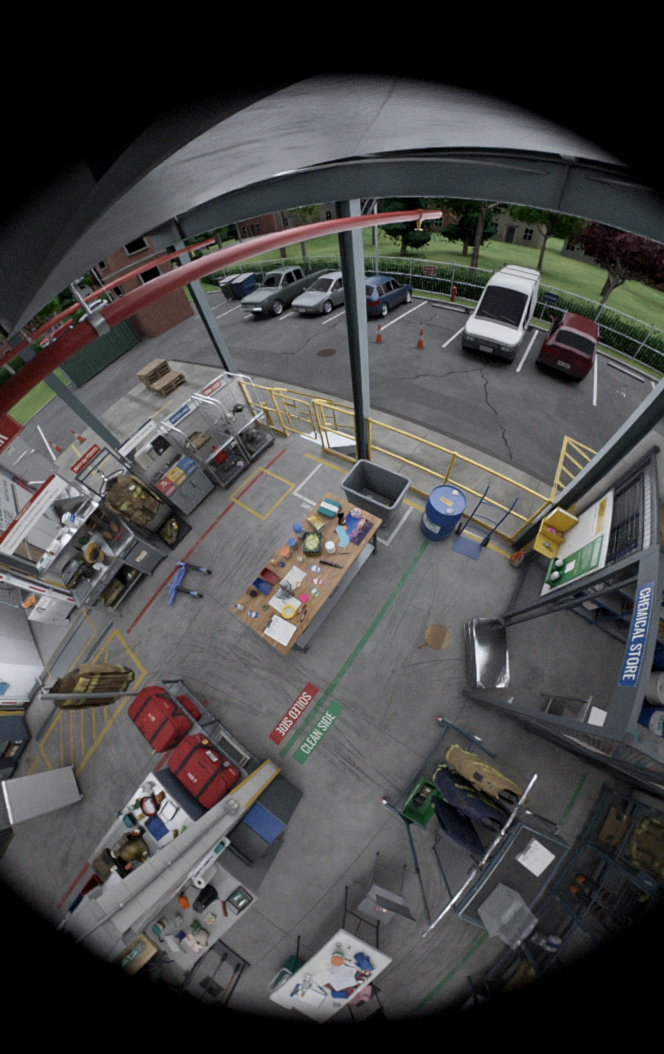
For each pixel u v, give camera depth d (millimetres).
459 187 895
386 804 2201
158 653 3341
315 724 2819
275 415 7030
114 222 75
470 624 2922
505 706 1781
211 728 2788
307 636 3058
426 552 3609
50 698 1494
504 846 1307
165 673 3209
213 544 4028
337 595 3237
